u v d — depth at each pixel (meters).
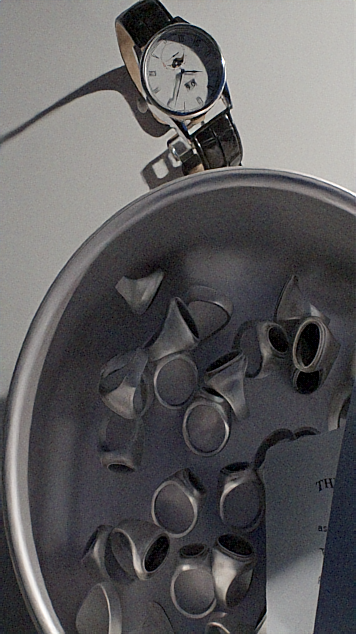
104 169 0.567
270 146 0.572
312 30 0.591
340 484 0.397
